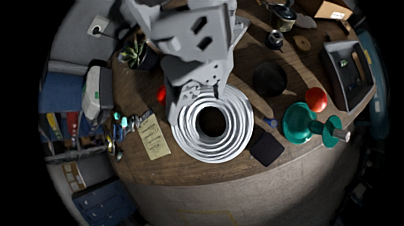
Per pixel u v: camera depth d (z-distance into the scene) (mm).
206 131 265
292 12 151
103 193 1059
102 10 130
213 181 264
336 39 153
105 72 329
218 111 257
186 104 107
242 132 189
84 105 255
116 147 383
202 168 271
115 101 371
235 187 1125
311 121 152
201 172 272
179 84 80
